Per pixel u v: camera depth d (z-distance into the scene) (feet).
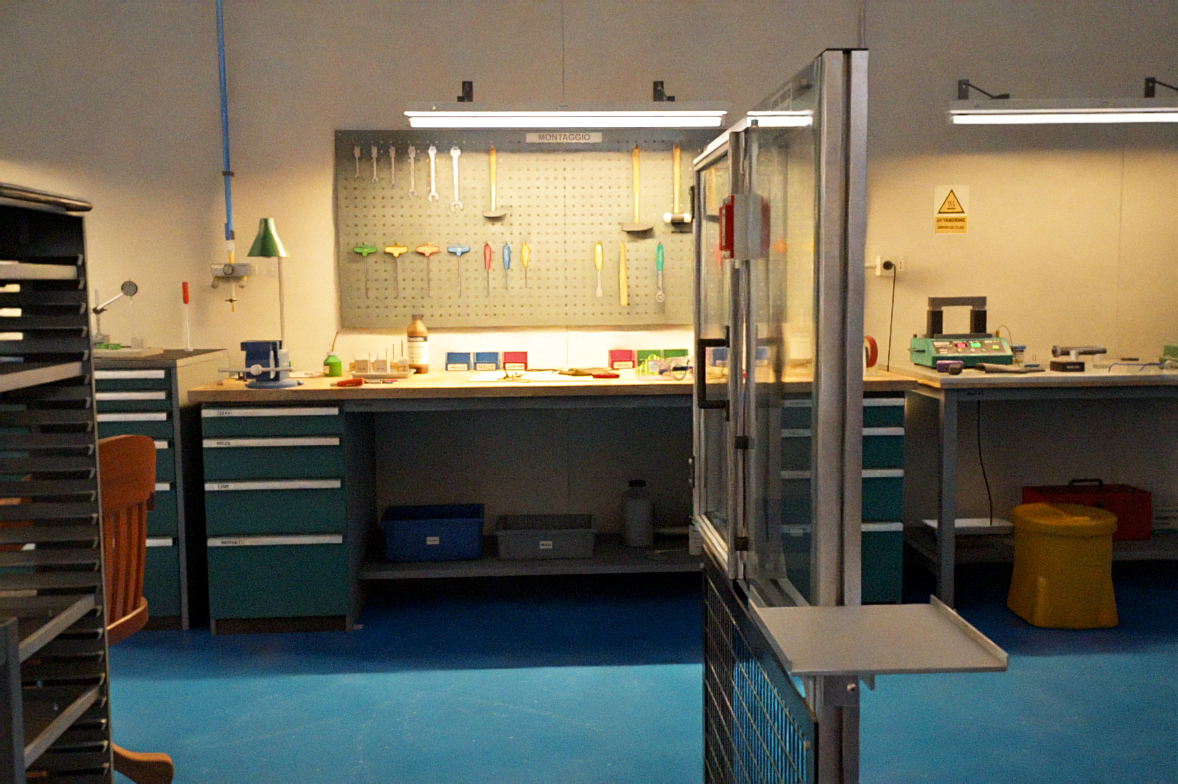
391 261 15.474
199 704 11.212
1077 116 14.479
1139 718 10.654
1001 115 15.777
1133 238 16.046
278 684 11.730
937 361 14.630
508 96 15.392
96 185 15.219
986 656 3.468
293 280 15.477
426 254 15.418
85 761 7.277
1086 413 16.258
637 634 13.227
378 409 13.175
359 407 13.161
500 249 15.537
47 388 7.035
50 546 7.183
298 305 15.514
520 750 10.003
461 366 15.283
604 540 15.465
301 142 15.305
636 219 15.483
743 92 15.556
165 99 15.159
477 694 11.365
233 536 13.212
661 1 15.379
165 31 15.075
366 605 14.545
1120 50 15.778
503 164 15.428
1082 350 15.297
